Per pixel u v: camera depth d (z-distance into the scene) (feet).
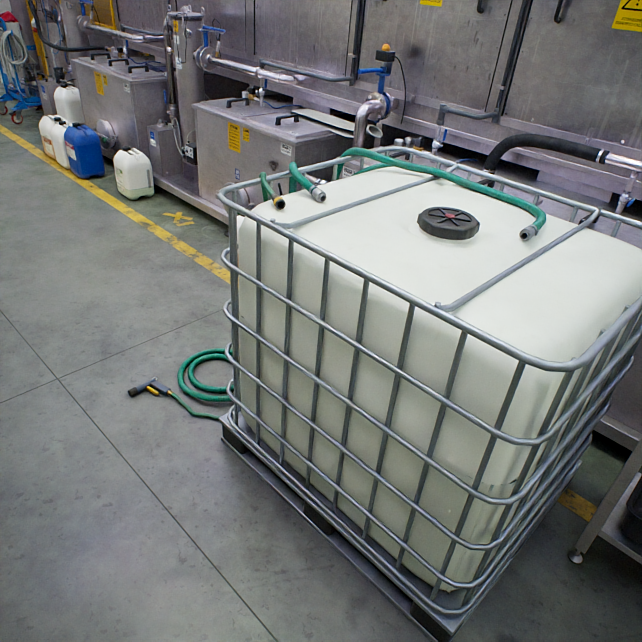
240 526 6.477
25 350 8.968
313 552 6.258
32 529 6.253
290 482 6.519
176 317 10.087
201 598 5.720
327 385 5.198
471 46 9.166
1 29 18.429
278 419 6.347
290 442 6.343
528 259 4.785
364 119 10.114
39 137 18.727
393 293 4.059
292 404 5.971
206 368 8.905
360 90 11.194
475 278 4.563
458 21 9.168
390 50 9.883
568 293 4.404
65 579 5.789
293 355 5.581
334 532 6.410
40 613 5.478
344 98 11.580
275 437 6.341
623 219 5.629
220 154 12.490
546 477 5.277
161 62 16.670
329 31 11.210
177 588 5.792
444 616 5.289
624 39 7.559
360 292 4.547
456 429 4.271
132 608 5.584
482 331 3.624
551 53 8.304
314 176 11.345
